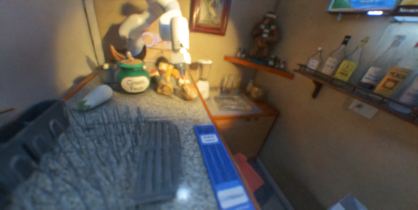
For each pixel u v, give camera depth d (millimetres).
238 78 1678
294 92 1190
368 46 705
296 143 1182
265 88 1442
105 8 965
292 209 1198
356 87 669
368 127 720
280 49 1316
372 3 616
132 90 662
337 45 851
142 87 682
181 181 353
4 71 619
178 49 543
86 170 331
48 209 248
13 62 644
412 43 556
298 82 1148
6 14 580
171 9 646
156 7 751
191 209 299
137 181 306
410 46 563
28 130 283
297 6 1107
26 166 275
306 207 1081
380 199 667
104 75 737
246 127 1330
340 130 856
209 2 1110
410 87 525
